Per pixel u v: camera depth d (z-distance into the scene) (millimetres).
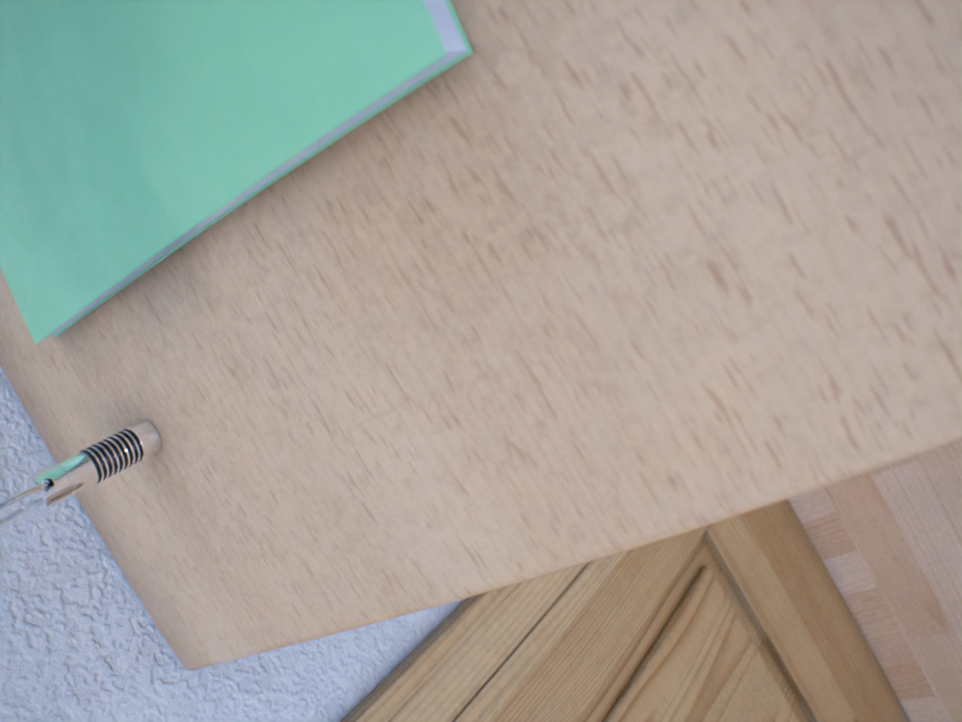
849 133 126
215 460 269
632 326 162
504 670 467
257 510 266
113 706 332
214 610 313
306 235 204
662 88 140
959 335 127
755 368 150
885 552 1026
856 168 127
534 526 197
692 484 167
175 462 286
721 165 140
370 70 162
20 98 242
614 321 164
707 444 162
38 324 289
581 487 184
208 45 185
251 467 258
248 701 374
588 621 716
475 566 215
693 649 807
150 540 323
